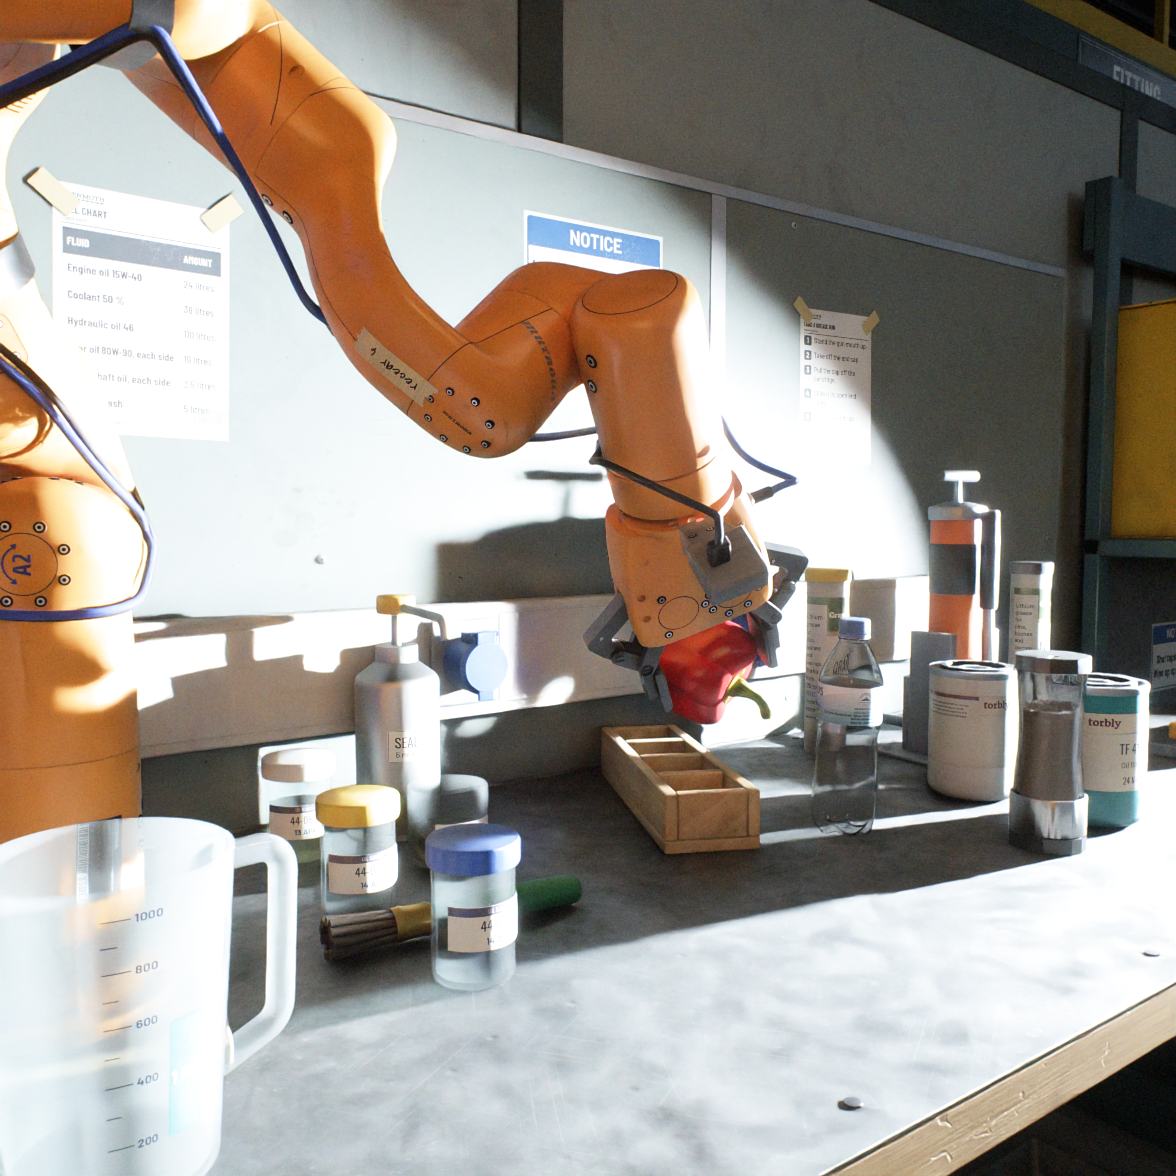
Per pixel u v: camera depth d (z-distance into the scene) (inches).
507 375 22.25
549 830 39.90
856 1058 23.30
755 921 31.07
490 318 23.04
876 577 60.98
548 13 47.42
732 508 25.85
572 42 48.45
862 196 60.76
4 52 21.58
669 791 37.32
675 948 29.15
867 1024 24.85
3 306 22.39
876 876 34.90
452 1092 21.94
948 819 41.34
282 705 39.06
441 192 43.24
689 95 52.73
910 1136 20.79
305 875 34.97
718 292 52.45
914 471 62.50
